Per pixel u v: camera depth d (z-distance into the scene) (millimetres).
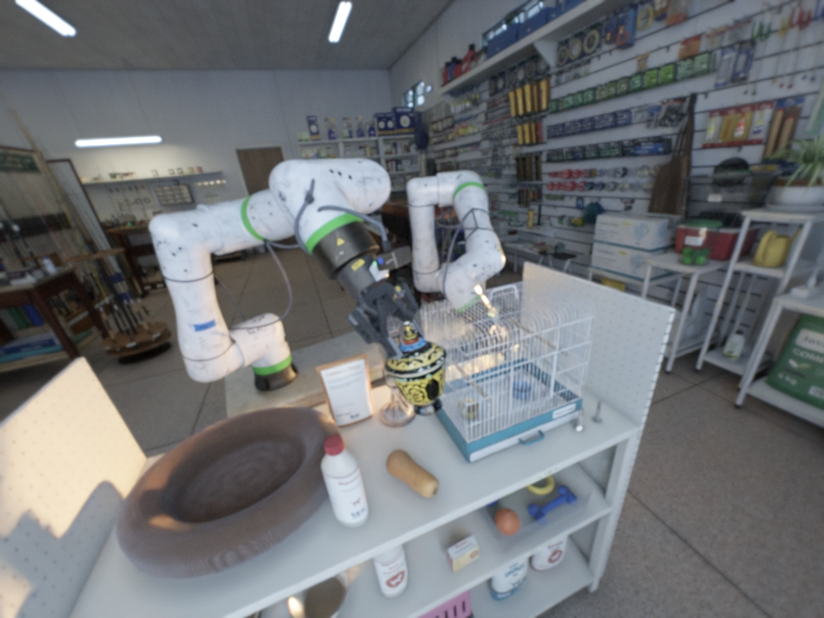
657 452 1564
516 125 3389
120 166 5828
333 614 737
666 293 2542
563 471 1020
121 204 5592
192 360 893
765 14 1733
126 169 5872
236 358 985
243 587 553
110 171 5804
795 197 1544
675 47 2131
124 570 596
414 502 666
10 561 473
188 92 5801
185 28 4279
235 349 983
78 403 669
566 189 3139
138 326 3131
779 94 1751
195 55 5153
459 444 765
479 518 909
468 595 857
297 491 603
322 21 4462
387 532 615
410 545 860
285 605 763
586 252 3161
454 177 1195
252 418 805
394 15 4497
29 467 534
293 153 6724
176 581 571
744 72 1825
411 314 557
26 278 2429
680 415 1763
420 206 1242
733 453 1521
